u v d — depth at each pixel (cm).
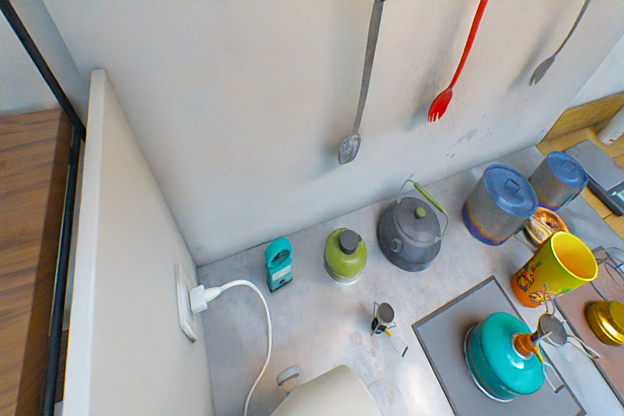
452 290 57.7
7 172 21.0
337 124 44.6
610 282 62.9
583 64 65.1
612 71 76.9
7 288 17.1
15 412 14.3
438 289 57.5
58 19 23.3
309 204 55.8
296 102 38.6
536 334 41.7
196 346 39.6
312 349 49.0
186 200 41.8
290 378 32.7
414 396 47.2
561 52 57.9
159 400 22.7
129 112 30.4
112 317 18.1
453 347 51.7
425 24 39.1
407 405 46.4
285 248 45.6
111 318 18.0
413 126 53.3
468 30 43.2
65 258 20.4
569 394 49.9
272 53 32.7
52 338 17.7
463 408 46.9
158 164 35.9
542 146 85.1
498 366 44.3
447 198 70.2
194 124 34.4
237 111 35.7
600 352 54.5
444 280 58.7
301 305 52.7
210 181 41.4
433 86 48.2
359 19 34.5
